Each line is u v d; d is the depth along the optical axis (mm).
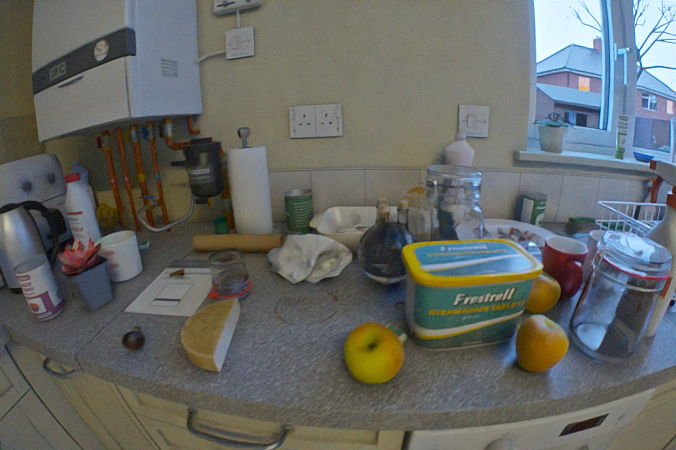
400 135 767
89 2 423
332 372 342
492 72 676
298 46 706
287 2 663
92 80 490
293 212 756
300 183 835
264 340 400
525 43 632
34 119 806
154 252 694
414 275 335
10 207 447
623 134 684
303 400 302
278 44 708
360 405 294
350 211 812
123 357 346
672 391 306
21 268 373
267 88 754
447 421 282
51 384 477
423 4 634
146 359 348
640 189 710
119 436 521
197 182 663
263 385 322
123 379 327
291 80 741
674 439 384
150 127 724
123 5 428
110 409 450
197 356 331
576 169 733
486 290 326
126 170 784
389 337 307
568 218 782
